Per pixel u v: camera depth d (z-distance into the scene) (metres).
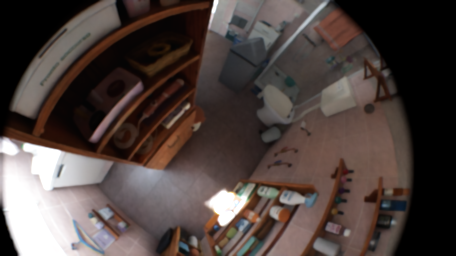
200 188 1.437
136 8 0.068
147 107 0.486
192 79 0.511
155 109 0.516
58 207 0.447
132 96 0.282
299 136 1.064
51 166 0.395
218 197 1.465
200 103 1.503
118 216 1.018
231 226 0.970
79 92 0.201
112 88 0.268
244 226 0.861
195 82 0.521
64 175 0.555
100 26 0.051
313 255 0.321
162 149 0.801
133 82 0.297
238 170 1.527
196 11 0.165
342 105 0.512
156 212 1.332
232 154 1.527
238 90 1.498
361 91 0.322
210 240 1.083
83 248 0.431
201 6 0.129
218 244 0.942
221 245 0.910
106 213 0.910
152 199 1.336
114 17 0.054
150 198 1.332
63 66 0.052
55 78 0.052
